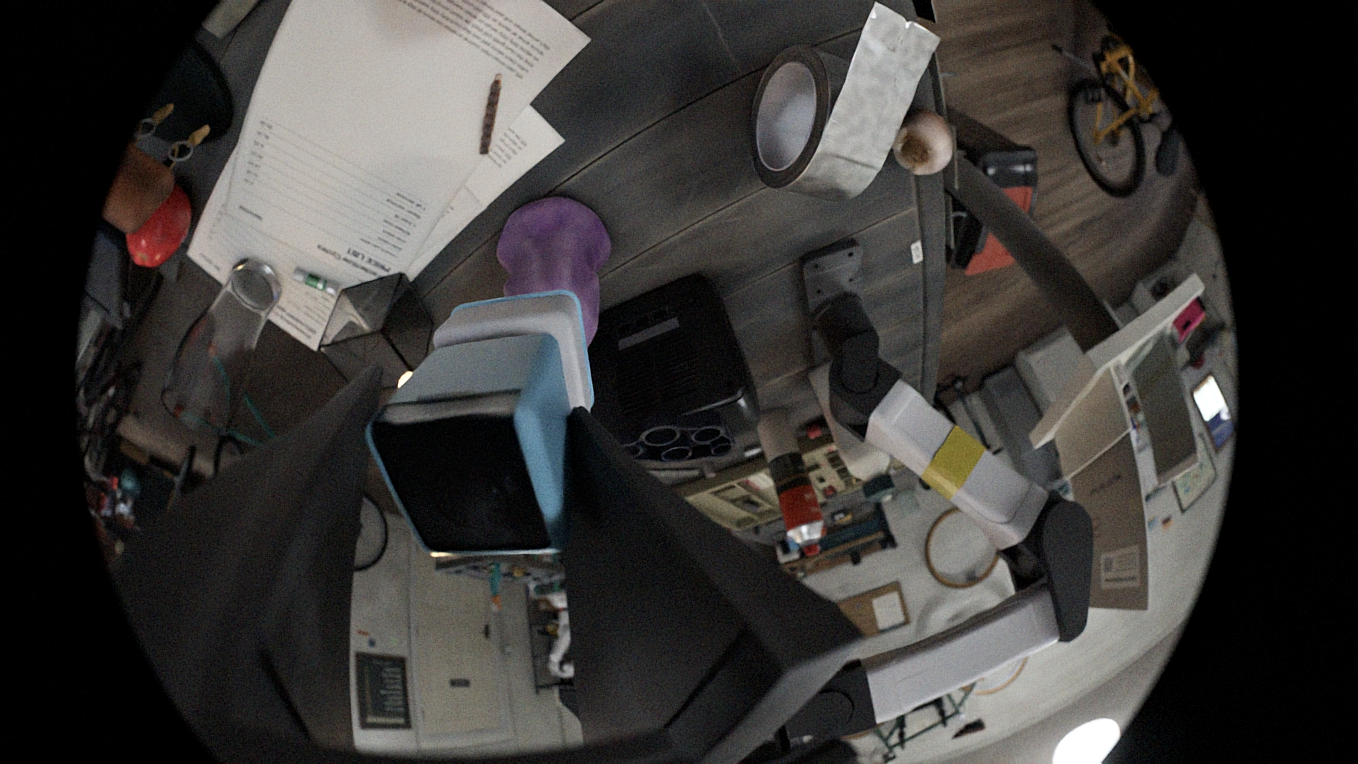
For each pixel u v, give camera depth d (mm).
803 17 204
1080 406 341
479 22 181
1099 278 1864
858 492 1258
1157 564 1327
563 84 234
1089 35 542
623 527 73
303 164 217
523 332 104
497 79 219
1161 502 1494
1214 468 1102
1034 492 259
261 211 231
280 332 1331
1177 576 1115
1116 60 443
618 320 411
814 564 2812
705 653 51
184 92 103
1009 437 2508
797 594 57
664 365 357
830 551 2610
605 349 395
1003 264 979
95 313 606
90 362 476
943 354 2354
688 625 55
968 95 939
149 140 111
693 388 335
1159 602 1165
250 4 87
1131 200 1224
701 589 54
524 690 3408
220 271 256
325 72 169
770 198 340
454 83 213
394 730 2074
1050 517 233
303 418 1850
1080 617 178
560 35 203
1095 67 547
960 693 1995
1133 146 585
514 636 3705
